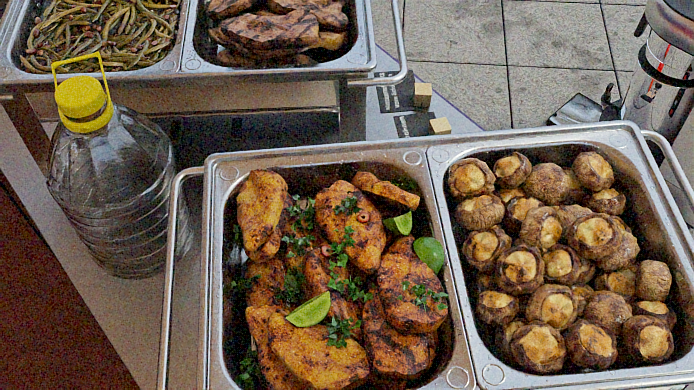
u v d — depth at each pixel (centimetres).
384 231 76.8
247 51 97.4
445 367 68.7
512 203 82.5
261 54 97.3
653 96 194.7
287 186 81.1
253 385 71.8
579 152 87.8
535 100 245.1
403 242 77.0
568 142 86.8
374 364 68.7
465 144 86.4
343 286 74.3
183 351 94.1
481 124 238.3
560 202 87.4
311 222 80.3
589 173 83.6
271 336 71.4
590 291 77.2
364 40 98.6
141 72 95.2
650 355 69.5
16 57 100.0
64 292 199.4
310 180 86.8
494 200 79.5
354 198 79.3
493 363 68.7
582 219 77.4
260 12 102.8
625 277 77.8
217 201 81.5
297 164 85.0
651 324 69.8
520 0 280.7
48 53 102.7
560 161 88.8
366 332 71.0
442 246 77.3
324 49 107.2
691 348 69.9
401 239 77.5
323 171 86.1
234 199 83.5
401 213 81.5
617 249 76.0
